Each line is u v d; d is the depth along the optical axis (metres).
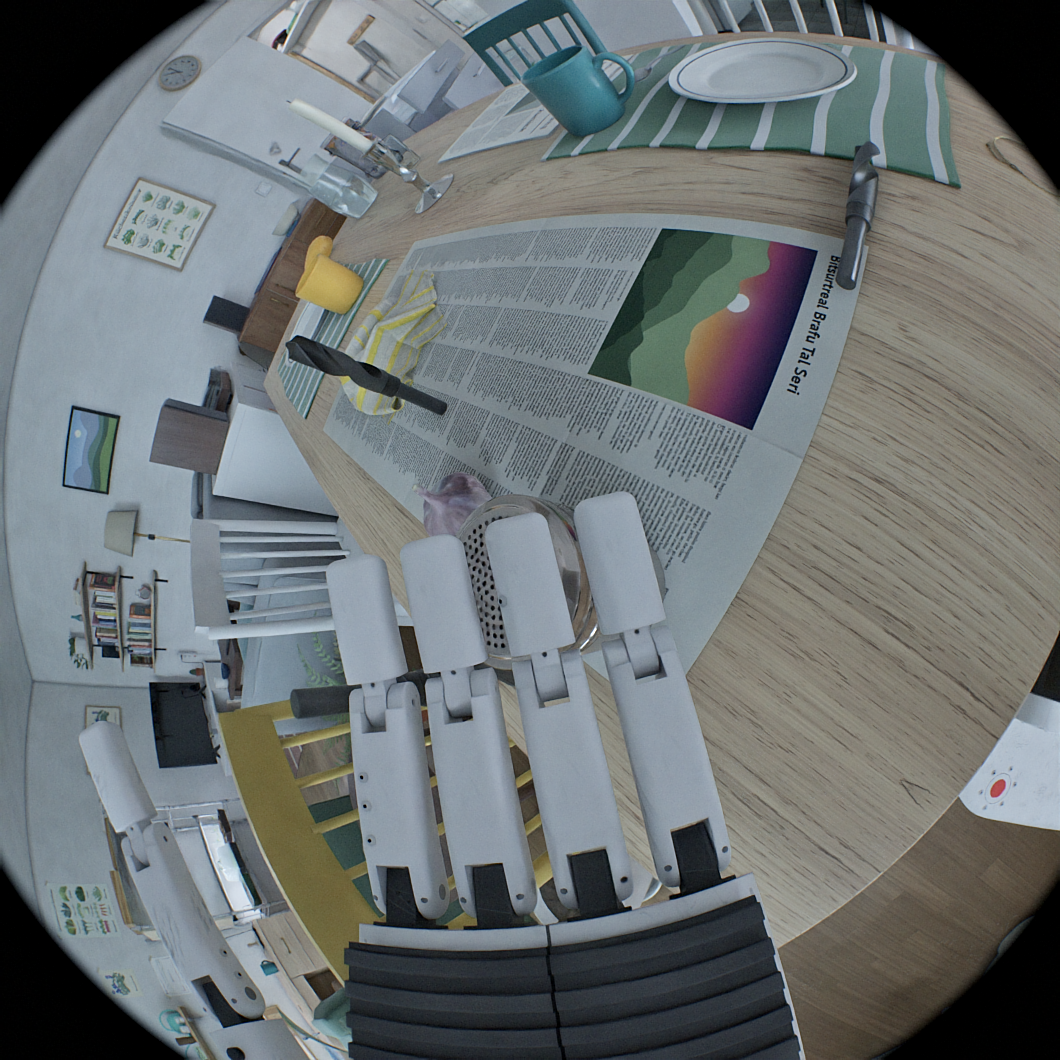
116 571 1.969
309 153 1.457
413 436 0.361
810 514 0.163
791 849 0.135
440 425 0.338
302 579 1.121
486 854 0.059
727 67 0.176
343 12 0.881
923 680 0.116
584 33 0.367
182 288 1.539
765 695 0.165
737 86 0.173
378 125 0.832
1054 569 0.073
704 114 0.202
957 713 0.100
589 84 0.212
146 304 1.404
